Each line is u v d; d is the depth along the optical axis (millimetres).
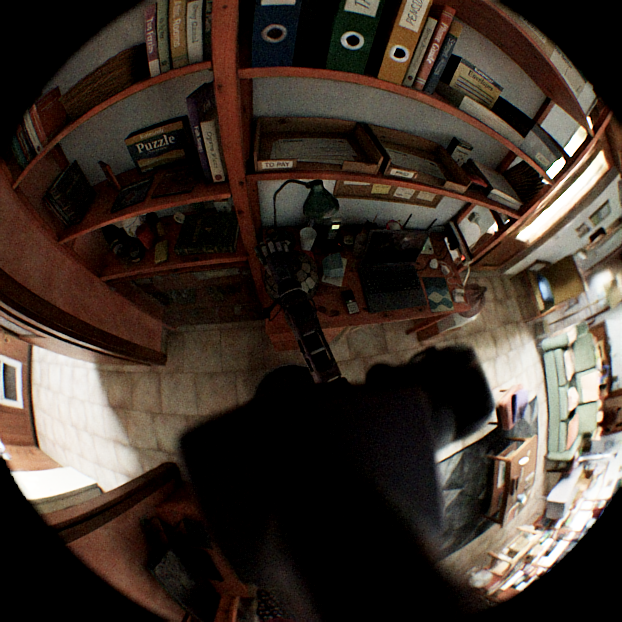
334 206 675
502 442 1467
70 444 788
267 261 524
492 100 320
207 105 340
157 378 1342
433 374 167
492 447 1443
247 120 496
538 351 1973
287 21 126
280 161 447
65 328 462
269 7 89
